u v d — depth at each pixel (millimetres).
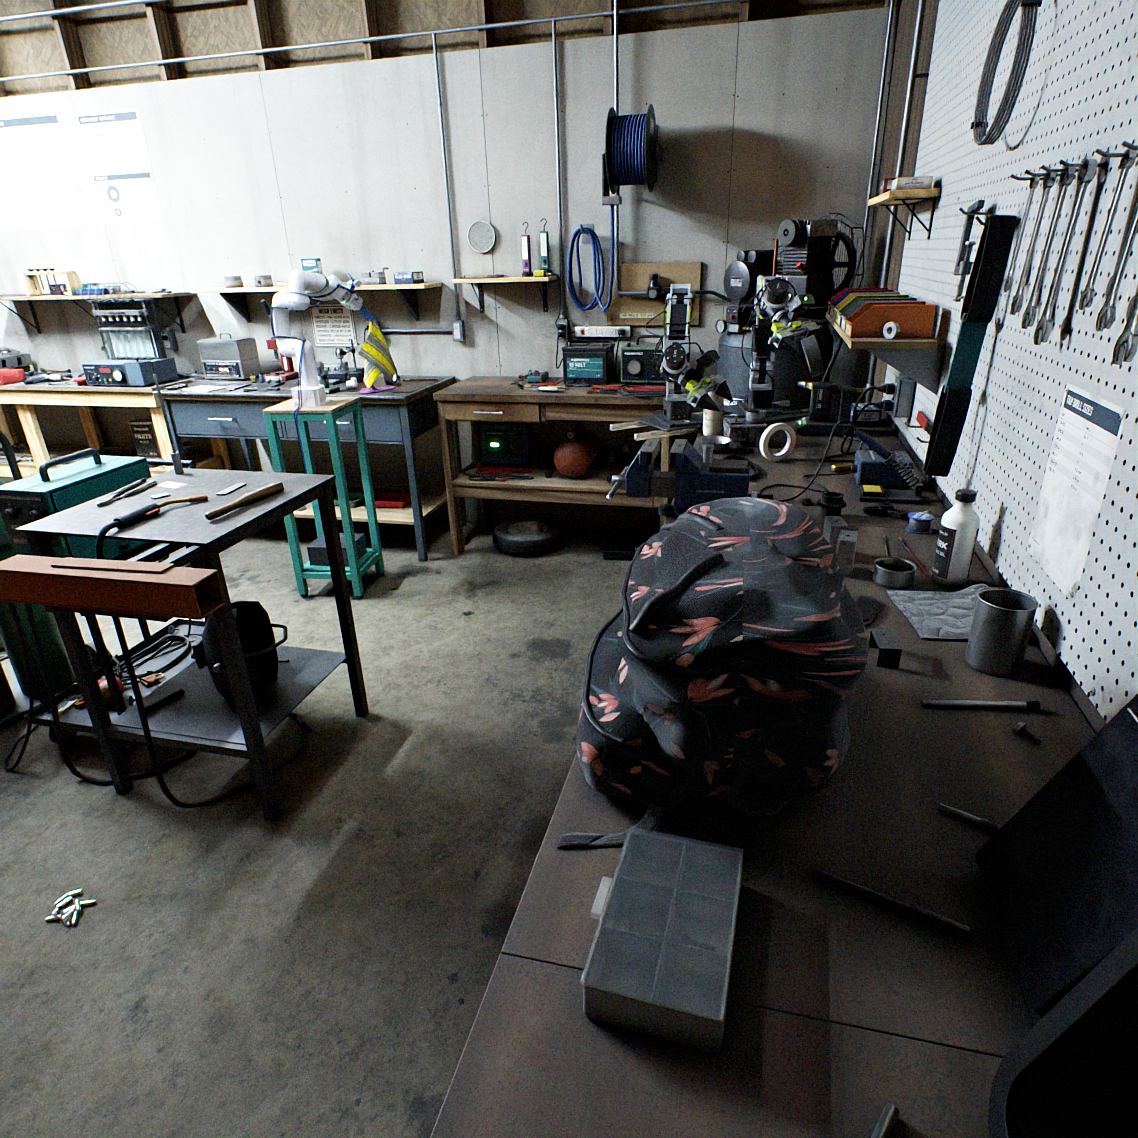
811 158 3330
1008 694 1020
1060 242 1109
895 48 3072
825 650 681
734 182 3443
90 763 2441
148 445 4566
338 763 2404
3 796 2301
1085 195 1032
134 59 4023
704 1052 578
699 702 691
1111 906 545
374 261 4017
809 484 1809
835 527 1440
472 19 3549
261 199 4035
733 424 2317
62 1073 1505
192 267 4299
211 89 3865
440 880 1941
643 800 808
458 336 4018
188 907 1884
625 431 4051
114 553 2405
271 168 3953
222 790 2297
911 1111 534
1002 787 847
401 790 2273
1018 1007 604
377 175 3831
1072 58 1116
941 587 1340
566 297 3842
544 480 3830
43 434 5078
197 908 1880
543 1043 588
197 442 4786
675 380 2213
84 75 4094
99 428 4938
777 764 727
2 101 4179
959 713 982
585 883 736
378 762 2403
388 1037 1555
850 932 675
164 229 4247
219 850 2063
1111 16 993
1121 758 602
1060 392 1067
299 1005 1627
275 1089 1464
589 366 3715
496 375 4105
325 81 3710
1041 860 633
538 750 2437
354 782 2314
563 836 793
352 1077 1481
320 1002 1632
